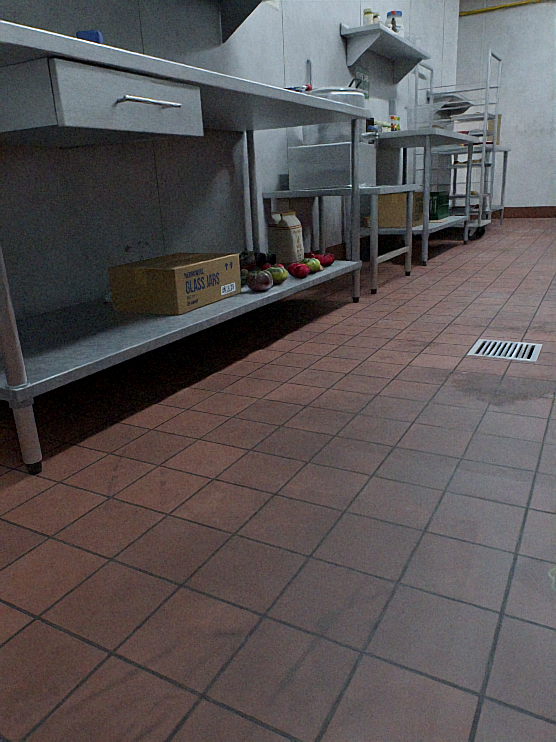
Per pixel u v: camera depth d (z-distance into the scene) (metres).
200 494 1.163
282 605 0.845
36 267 1.980
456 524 1.020
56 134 1.445
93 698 0.705
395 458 1.272
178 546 0.997
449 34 6.272
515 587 0.858
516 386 1.664
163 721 0.670
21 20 1.830
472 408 1.523
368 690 0.697
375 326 2.425
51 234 2.019
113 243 2.281
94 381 1.896
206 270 1.941
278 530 1.029
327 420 1.493
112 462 1.320
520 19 7.150
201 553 0.975
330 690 0.700
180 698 0.699
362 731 0.646
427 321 2.465
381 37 3.995
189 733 0.653
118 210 2.285
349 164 3.096
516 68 7.323
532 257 4.159
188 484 1.204
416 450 1.304
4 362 1.195
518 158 7.610
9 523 1.093
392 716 0.662
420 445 1.328
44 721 0.677
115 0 2.154
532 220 7.330
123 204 2.305
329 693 0.696
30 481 1.251
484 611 0.814
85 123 1.245
